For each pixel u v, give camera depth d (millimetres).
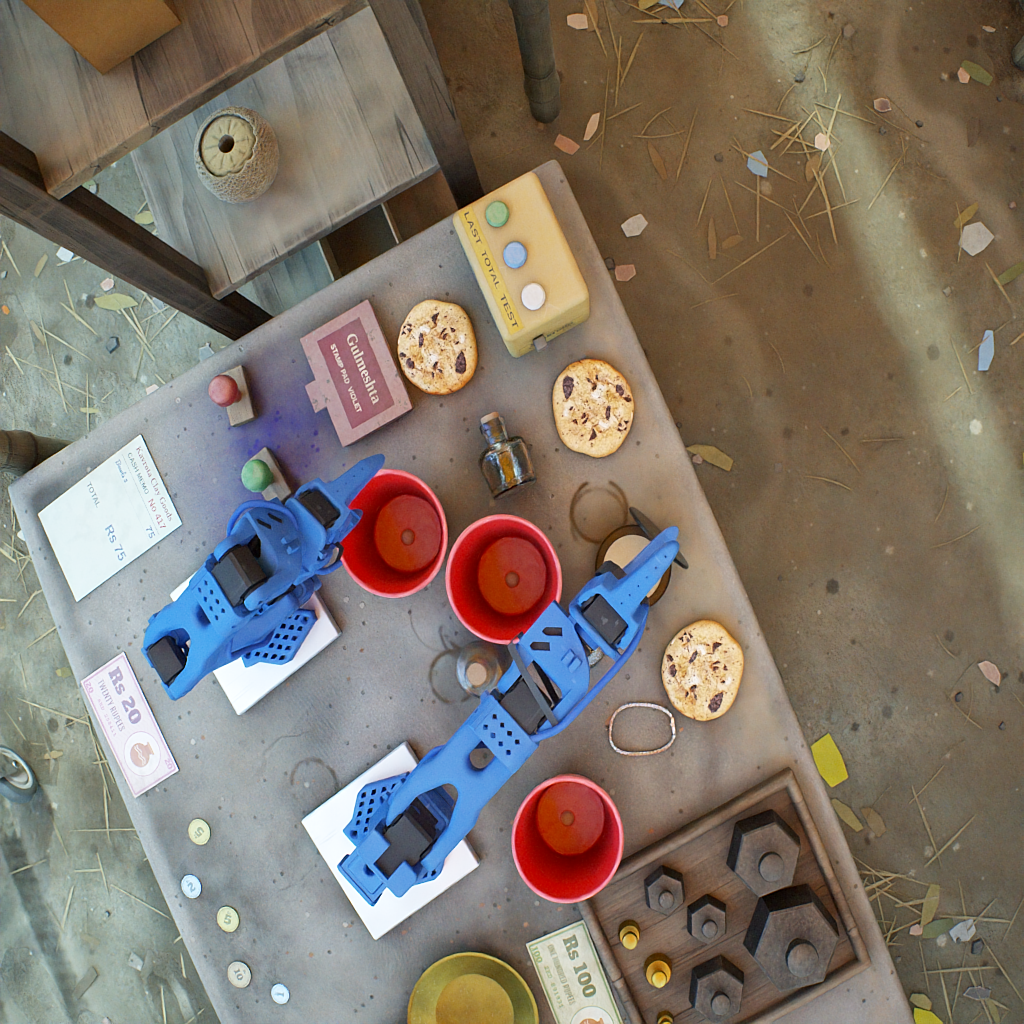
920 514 1860
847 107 1890
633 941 1019
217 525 1102
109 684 1106
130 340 1990
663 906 1009
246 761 1093
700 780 1055
